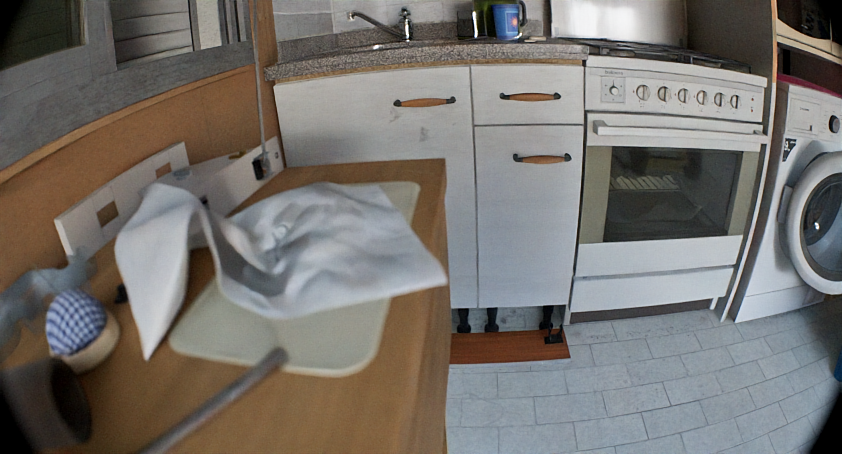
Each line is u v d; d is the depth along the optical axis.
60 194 0.360
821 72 0.931
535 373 1.123
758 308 1.059
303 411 0.184
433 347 0.346
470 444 0.927
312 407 0.186
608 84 0.894
